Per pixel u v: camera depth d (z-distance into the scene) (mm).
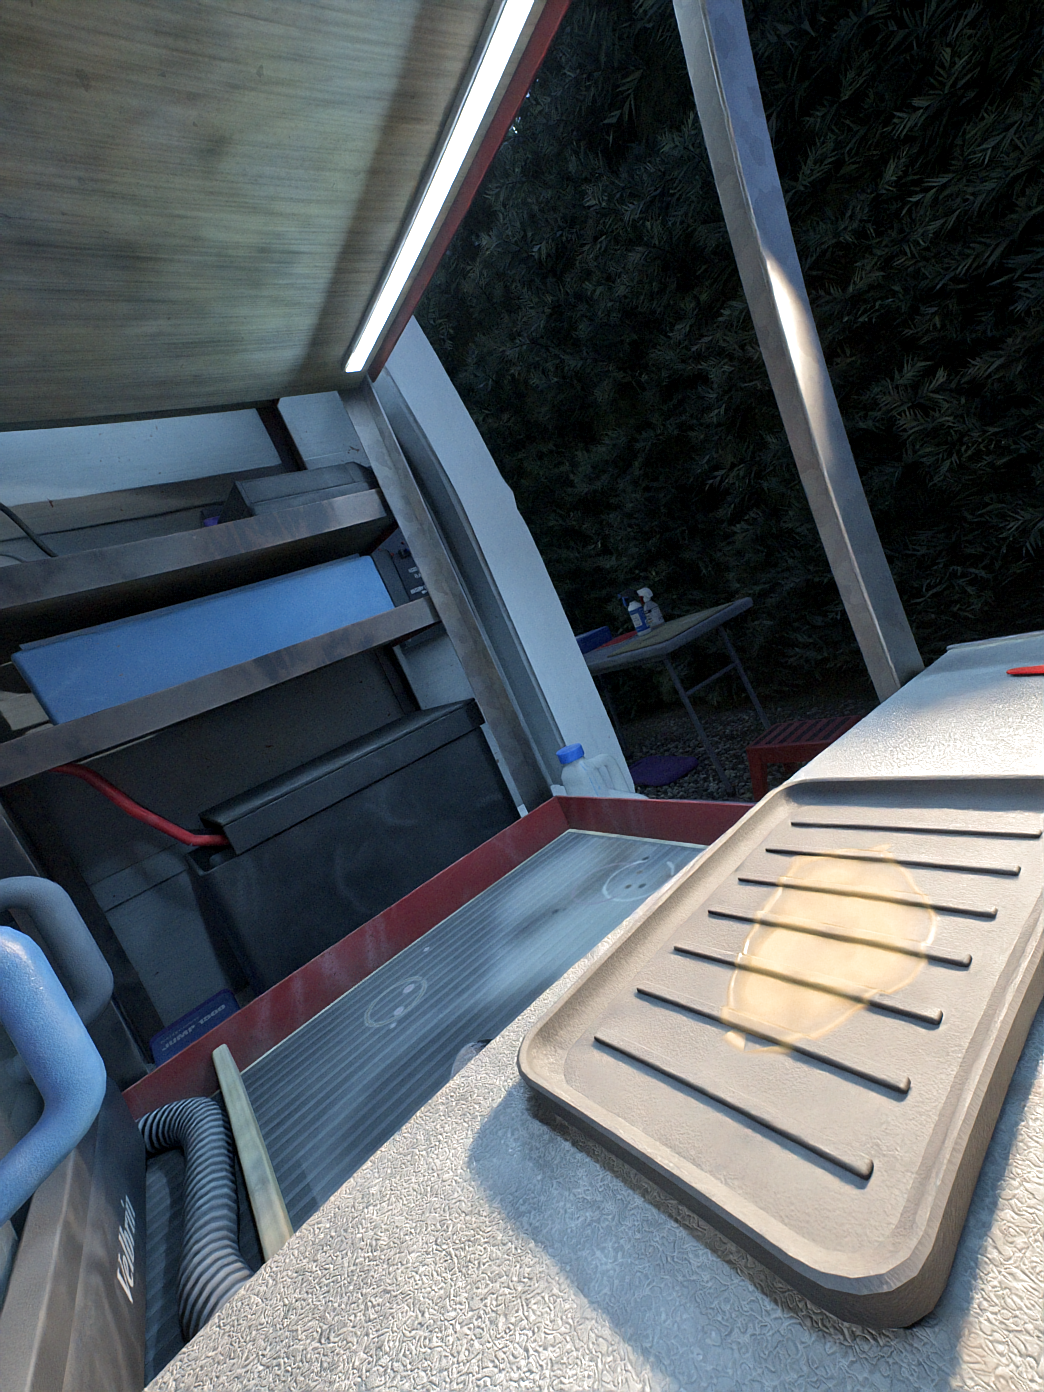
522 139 4084
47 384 541
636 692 4785
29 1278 284
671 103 3138
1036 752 244
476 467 1086
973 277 2417
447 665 1126
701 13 331
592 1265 132
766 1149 134
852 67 2410
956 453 2579
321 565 772
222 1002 793
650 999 186
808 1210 122
